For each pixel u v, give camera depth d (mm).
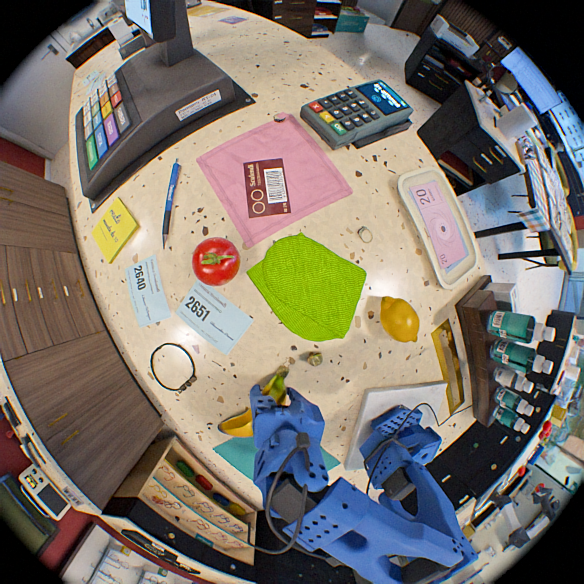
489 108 386
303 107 209
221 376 272
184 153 245
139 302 259
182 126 231
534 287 1236
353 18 706
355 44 984
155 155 239
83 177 206
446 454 822
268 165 248
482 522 547
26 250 566
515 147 405
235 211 254
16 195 459
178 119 213
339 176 253
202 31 204
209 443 281
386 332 272
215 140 245
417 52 666
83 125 189
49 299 692
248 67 229
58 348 655
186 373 271
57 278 792
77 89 199
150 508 586
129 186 246
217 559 566
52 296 720
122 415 859
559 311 1107
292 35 217
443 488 627
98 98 172
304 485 94
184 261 259
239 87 230
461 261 261
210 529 831
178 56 151
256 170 248
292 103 241
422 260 265
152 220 253
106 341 1043
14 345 388
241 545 857
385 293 267
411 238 262
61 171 1042
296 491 95
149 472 804
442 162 850
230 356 270
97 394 776
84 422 599
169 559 426
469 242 254
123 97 173
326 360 273
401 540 55
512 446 479
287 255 255
